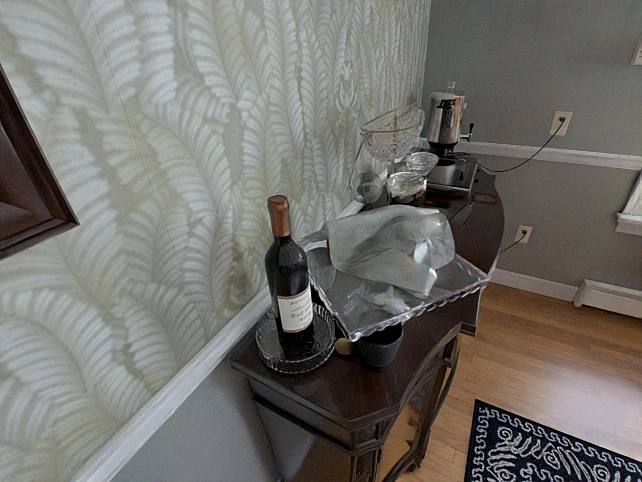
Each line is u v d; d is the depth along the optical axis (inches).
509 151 62.94
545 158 60.25
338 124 33.65
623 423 47.09
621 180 55.86
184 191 17.87
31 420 12.99
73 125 12.24
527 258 72.15
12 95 9.11
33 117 11.02
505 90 58.44
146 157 15.36
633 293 62.03
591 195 59.54
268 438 32.24
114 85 13.27
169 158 16.53
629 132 51.97
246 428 30.21
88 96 12.48
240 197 22.28
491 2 52.93
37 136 11.26
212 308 22.17
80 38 11.73
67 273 13.24
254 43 20.09
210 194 19.69
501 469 43.27
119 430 17.16
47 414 13.56
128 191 14.93
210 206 19.92
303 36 24.60
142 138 14.96
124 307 16.03
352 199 42.39
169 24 14.79
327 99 30.32
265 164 23.99
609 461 42.61
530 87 56.22
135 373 17.46
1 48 9.78
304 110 27.14
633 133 51.75
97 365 15.32
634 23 45.18
